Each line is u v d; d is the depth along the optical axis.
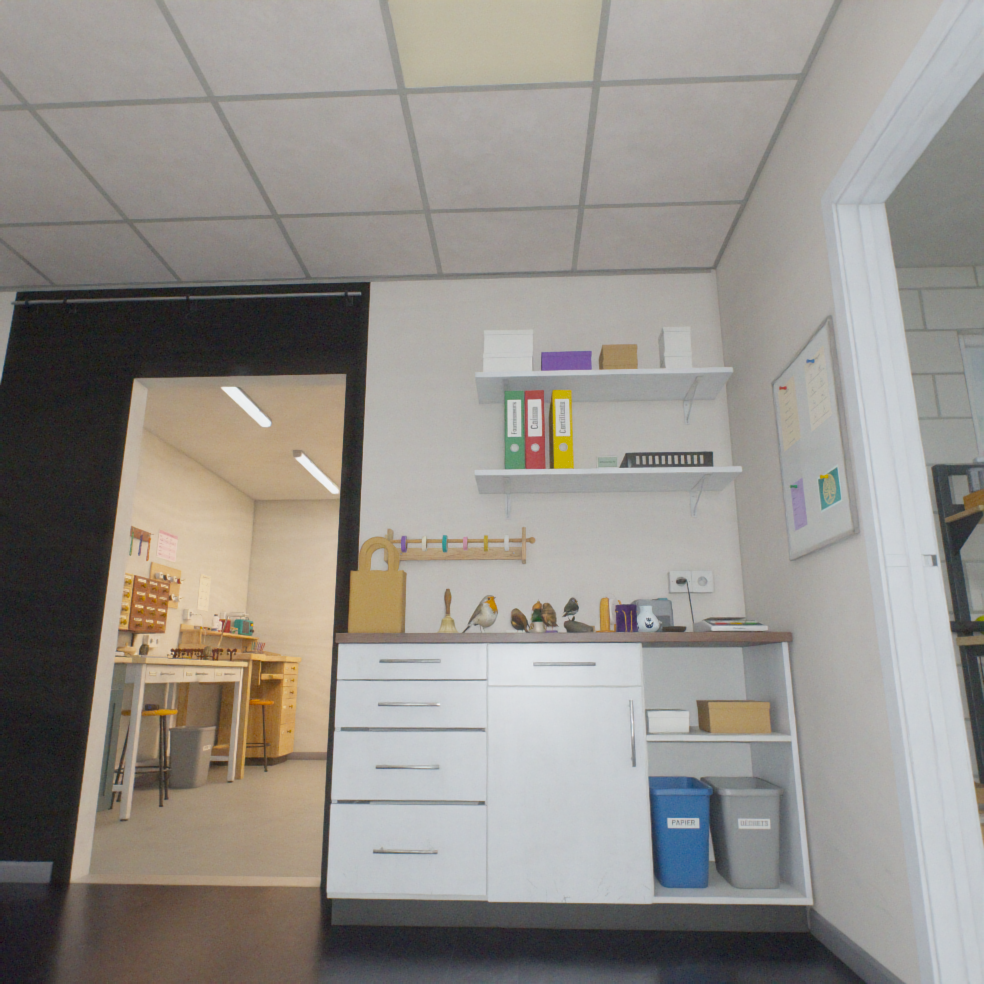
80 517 3.077
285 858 3.092
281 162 2.548
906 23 1.611
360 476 3.060
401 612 2.488
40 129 2.391
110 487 3.103
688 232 2.951
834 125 1.986
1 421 3.205
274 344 3.231
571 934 2.184
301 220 2.873
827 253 2.043
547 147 2.476
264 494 7.139
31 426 3.192
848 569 1.936
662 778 2.602
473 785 2.282
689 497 2.967
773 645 2.442
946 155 2.481
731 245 2.967
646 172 2.598
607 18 1.986
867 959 1.830
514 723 2.322
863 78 1.816
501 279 3.254
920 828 1.595
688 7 1.954
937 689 1.648
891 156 1.781
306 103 2.284
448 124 2.372
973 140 2.411
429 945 2.095
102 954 2.022
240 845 3.328
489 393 2.996
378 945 2.095
